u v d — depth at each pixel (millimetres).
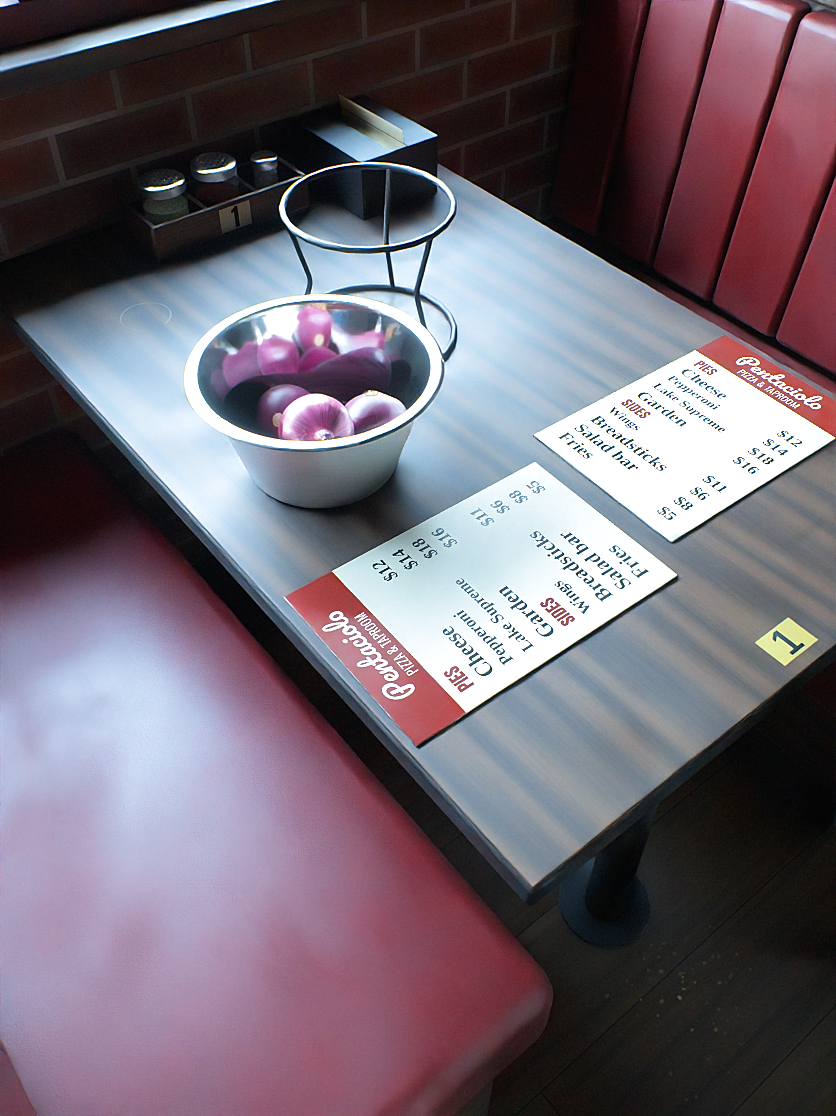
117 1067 982
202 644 1337
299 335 1156
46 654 1324
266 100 1560
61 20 1341
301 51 1549
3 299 1371
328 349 1168
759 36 1598
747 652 966
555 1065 1415
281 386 1126
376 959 1055
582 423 1194
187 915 1086
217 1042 998
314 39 1551
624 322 1341
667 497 1108
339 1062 986
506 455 1158
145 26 1368
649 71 1777
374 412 1062
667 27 1718
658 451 1161
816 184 1613
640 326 1335
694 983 1493
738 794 1708
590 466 1142
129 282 1401
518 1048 1062
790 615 998
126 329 1325
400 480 1129
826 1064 1418
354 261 1442
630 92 1838
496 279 1411
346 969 1048
